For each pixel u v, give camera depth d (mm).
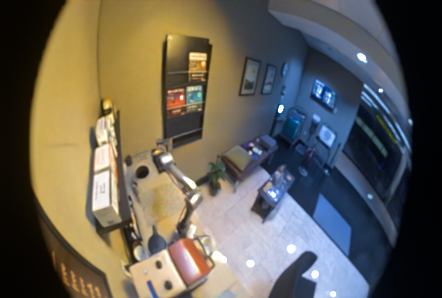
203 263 478
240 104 2161
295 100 4166
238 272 1431
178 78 1254
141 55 899
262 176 2866
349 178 3486
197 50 1236
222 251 1631
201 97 1532
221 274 716
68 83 201
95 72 596
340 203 2504
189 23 1038
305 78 3671
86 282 88
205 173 2370
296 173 3148
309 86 3628
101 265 220
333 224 2017
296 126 3673
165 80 1119
